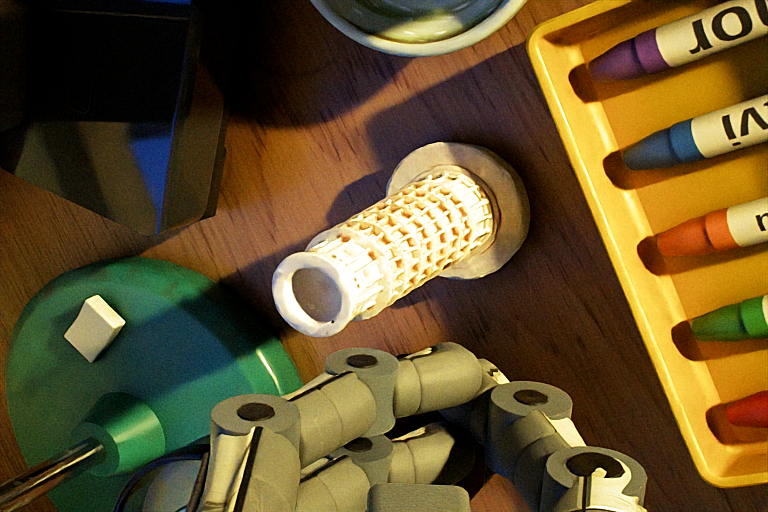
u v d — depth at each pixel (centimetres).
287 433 24.3
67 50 45.8
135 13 43.5
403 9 42.0
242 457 23.3
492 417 28.1
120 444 50.1
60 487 55.8
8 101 46.0
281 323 50.0
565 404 28.1
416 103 44.1
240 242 49.8
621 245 39.5
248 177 48.7
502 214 42.4
